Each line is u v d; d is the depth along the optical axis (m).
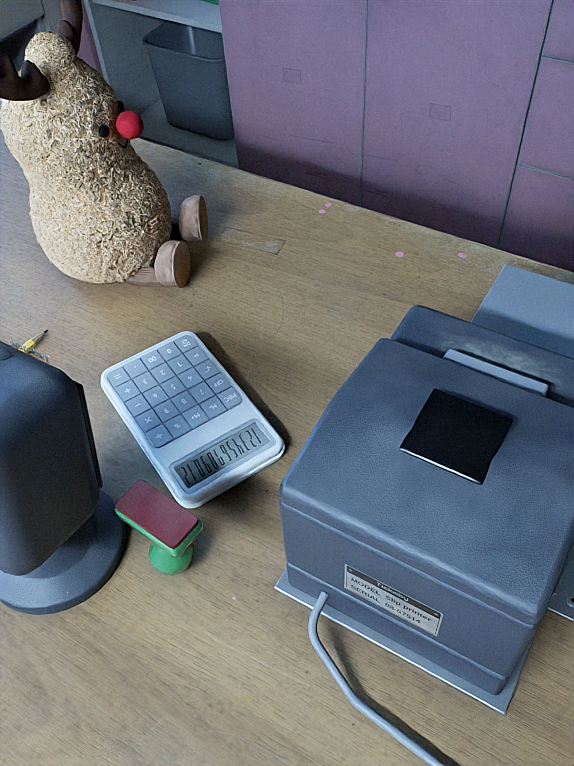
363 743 0.390
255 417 0.520
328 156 1.926
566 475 0.345
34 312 0.619
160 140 2.261
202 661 0.422
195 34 2.262
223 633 0.432
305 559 0.402
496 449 0.356
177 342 0.570
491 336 0.434
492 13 1.457
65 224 0.582
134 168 0.593
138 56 2.262
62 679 0.419
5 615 0.446
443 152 1.736
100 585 0.452
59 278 0.646
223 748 0.391
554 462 0.351
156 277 0.617
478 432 0.365
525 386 0.399
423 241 0.655
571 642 0.419
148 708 0.407
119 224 0.586
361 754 0.386
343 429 0.370
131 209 0.590
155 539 0.408
